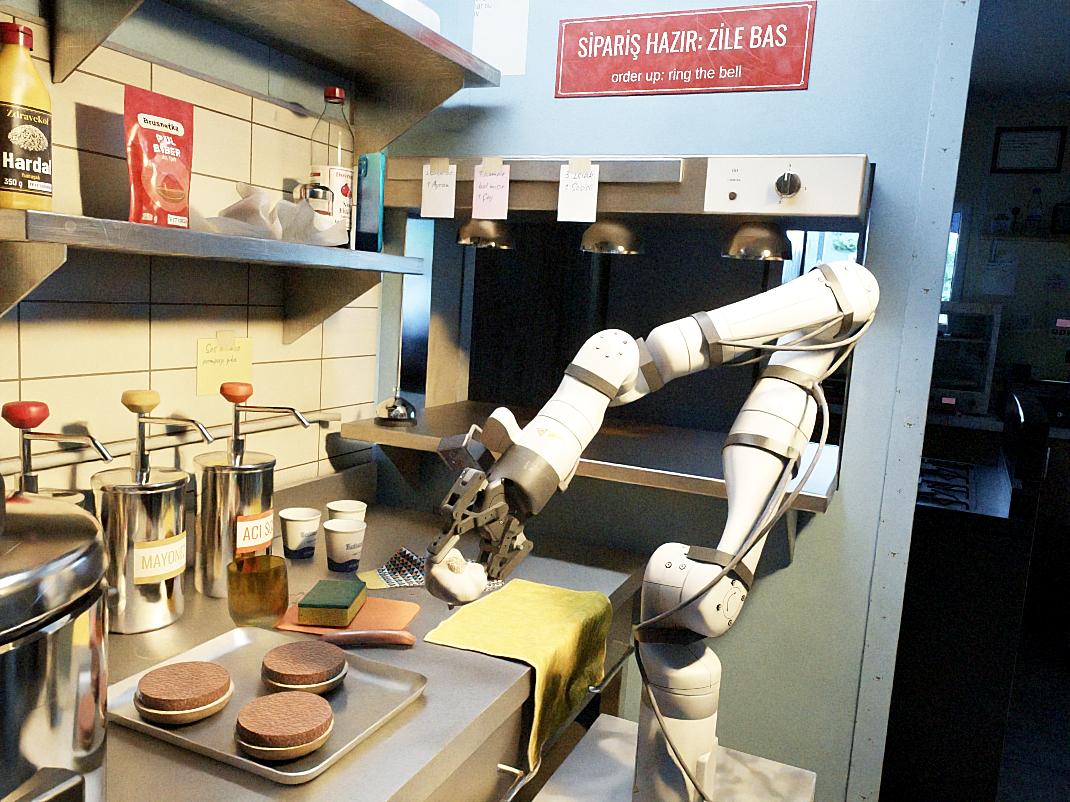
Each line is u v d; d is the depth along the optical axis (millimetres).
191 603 1204
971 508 2047
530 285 2947
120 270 1188
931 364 1362
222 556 1216
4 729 526
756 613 1521
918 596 2018
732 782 1105
